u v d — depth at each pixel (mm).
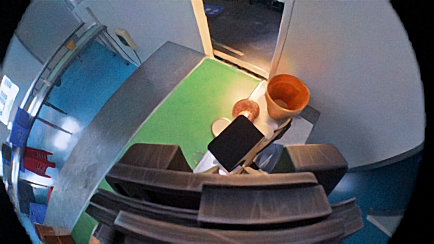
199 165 474
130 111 625
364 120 318
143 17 721
